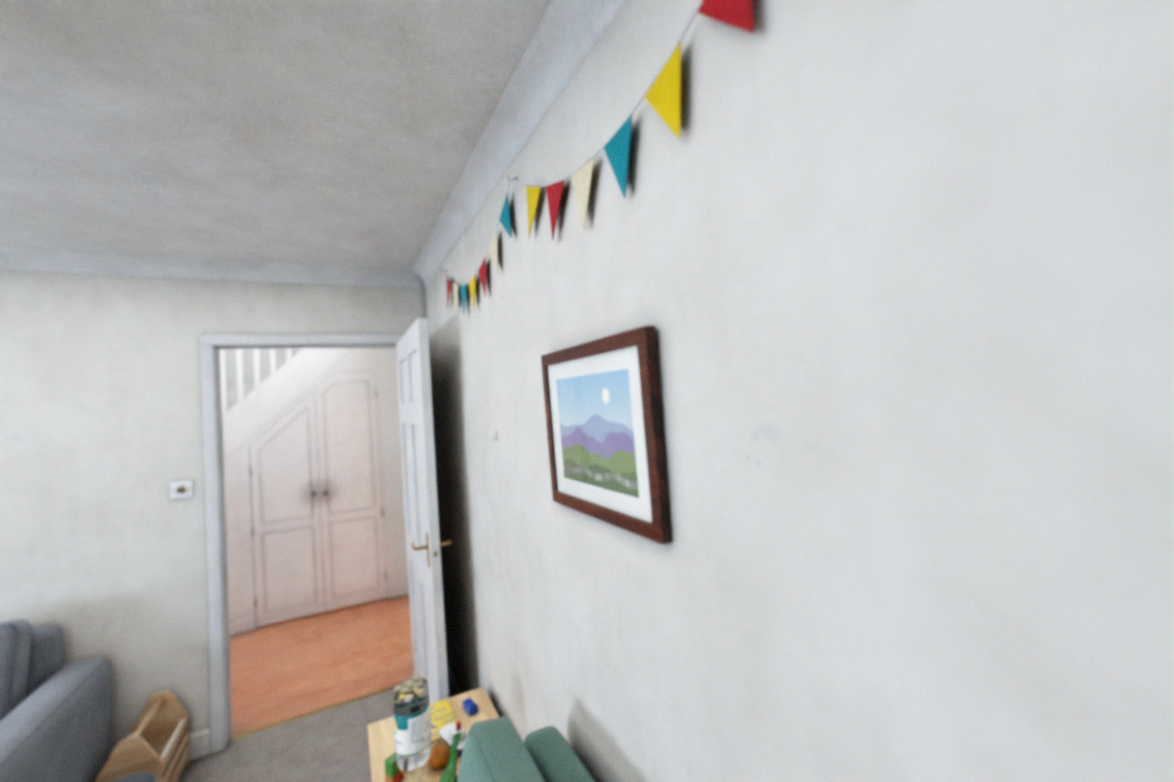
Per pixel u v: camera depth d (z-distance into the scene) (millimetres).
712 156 746
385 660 3273
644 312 928
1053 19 399
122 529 2398
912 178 493
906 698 522
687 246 808
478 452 2076
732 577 747
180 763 2326
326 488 4173
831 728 605
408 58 1179
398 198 1958
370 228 2259
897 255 509
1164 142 351
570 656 1308
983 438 449
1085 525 392
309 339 2783
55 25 1049
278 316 2732
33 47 1106
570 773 1123
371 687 2965
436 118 1431
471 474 2205
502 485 1788
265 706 2854
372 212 2078
